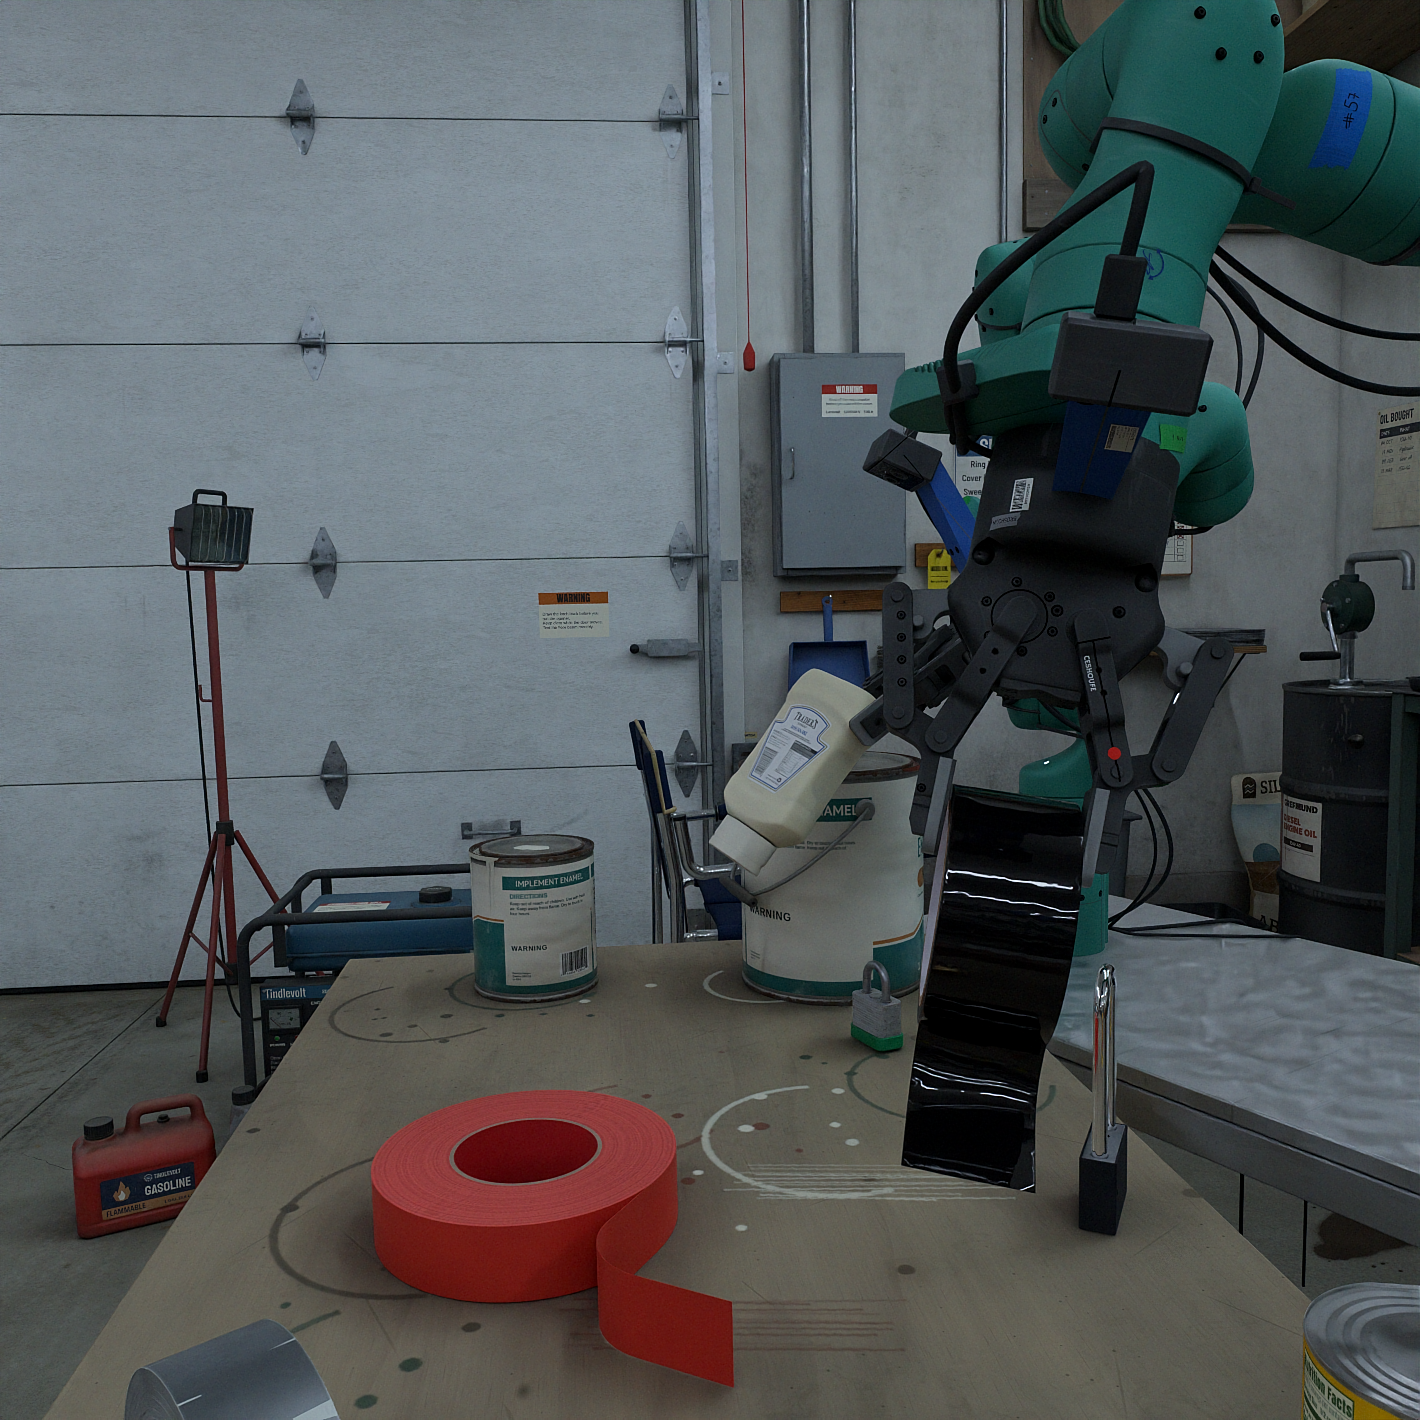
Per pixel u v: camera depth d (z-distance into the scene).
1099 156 0.473
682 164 3.386
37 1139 2.477
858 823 0.960
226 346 3.323
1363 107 0.497
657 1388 0.505
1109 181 0.348
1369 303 3.520
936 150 3.506
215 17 3.242
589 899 1.034
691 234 3.454
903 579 3.613
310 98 3.281
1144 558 0.457
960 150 3.512
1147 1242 0.611
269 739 3.431
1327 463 3.697
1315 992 1.154
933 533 3.609
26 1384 1.680
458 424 3.397
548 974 1.006
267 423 3.351
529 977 1.003
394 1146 0.652
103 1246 2.048
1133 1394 0.494
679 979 1.061
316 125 3.290
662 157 3.379
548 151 3.351
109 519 3.337
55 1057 2.941
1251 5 0.460
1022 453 0.467
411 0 3.283
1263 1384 0.498
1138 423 0.402
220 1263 0.610
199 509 2.849
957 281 3.546
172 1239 0.634
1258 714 3.752
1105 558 0.459
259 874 3.041
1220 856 3.784
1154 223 0.466
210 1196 0.681
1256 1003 1.126
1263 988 1.169
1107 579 0.470
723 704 3.482
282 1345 0.356
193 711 3.405
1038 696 0.484
